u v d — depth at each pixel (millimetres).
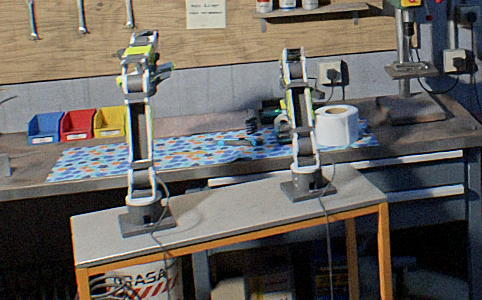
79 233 2267
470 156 2966
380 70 3476
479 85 3584
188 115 3308
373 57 3461
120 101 3265
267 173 2777
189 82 3312
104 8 3174
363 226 2910
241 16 3292
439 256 3534
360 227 2909
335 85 3445
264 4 3212
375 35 3424
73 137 3046
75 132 3035
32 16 3122
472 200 2996
